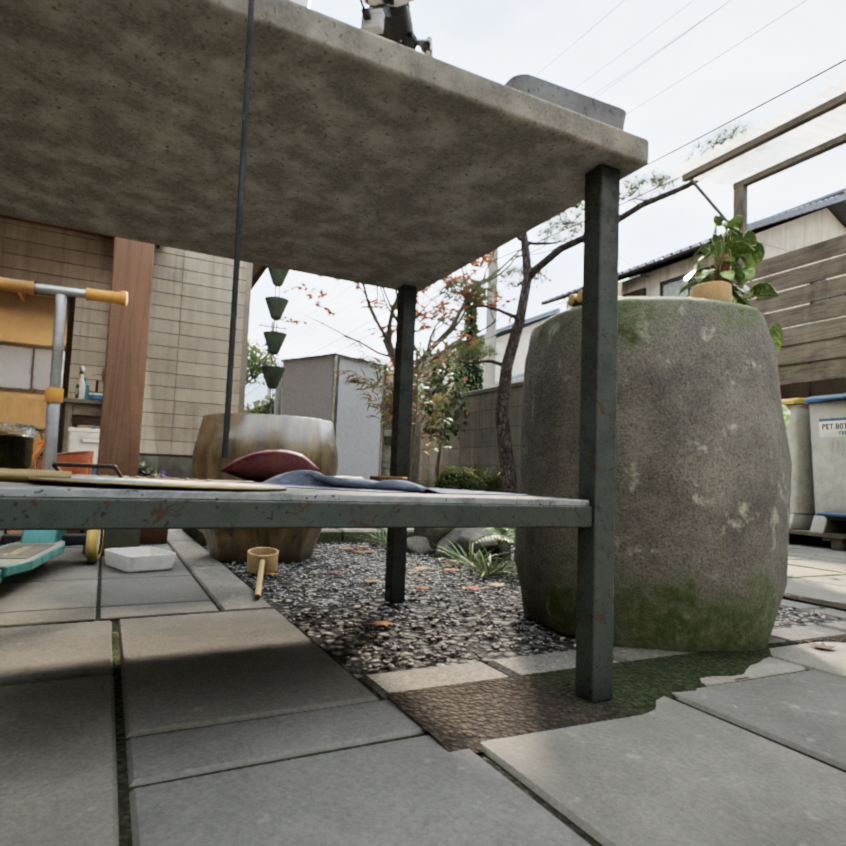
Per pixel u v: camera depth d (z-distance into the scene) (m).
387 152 0.757
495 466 6.526
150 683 0.731
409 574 1.580
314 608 1.180
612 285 0.760
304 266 1.187
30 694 0.684
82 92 0.665
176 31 0.566
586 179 0.786
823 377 3.381
